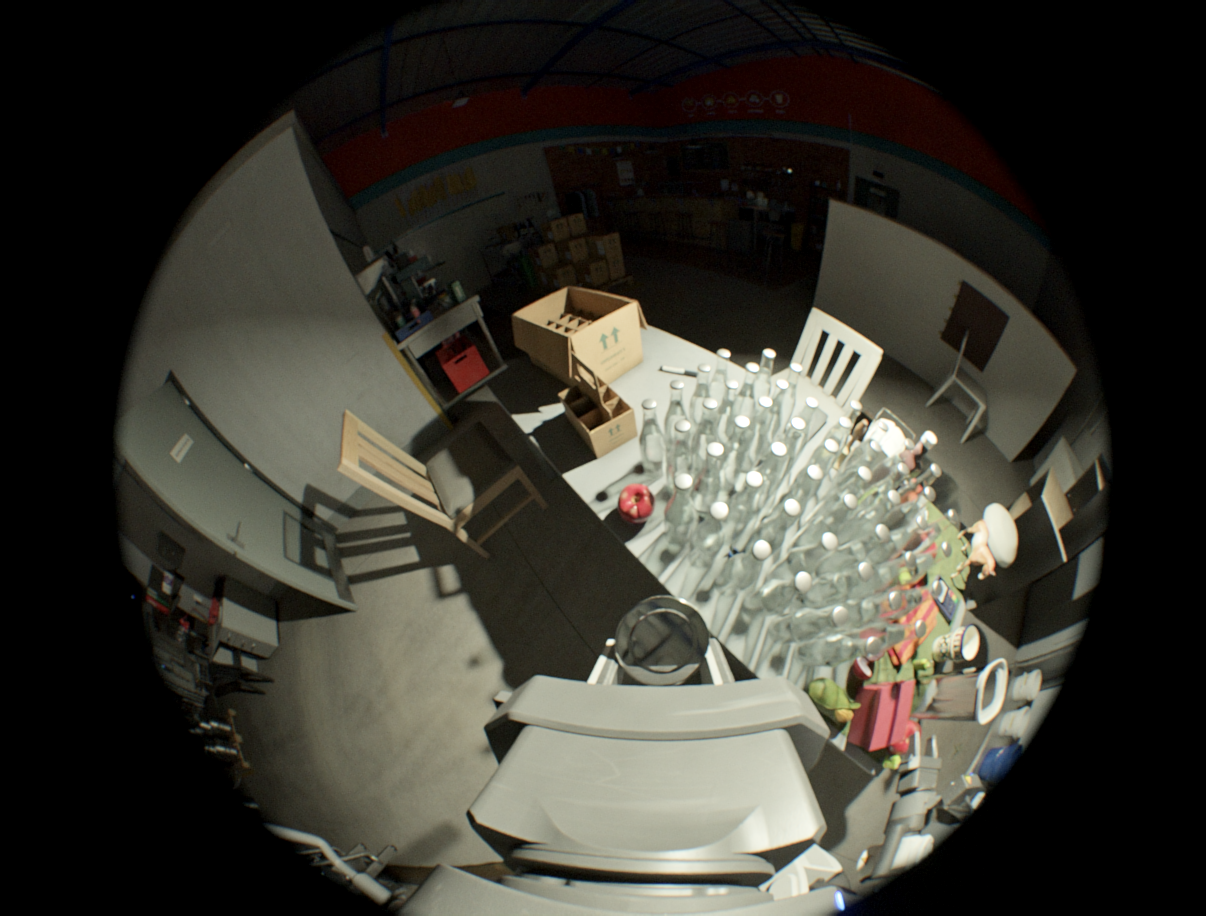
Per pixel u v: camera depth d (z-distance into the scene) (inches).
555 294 38.30
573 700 2.84
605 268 118.42
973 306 29.26
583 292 37.07
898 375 68.00
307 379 42.90
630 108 123.05
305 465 52.05
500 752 2.45
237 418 28.35
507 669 42.61
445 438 82.95
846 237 59.08
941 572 14.42
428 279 131.21
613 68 65.65
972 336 35.39
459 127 81.68
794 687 2.63
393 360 59.38
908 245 39.97
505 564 55.54
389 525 66.54
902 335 64.44
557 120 112.42
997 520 12.46
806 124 68.44
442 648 45.57
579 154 147.74
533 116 101.10
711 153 148.91
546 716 2.50
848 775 17.00
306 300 32.50
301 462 50.62
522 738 2.15
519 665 42.97
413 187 100.31
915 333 58.66
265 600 46.49
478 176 123.04
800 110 59.48
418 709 36.88
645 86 94.26
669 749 1.99
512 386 40.68
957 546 14.79
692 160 167.76
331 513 65.19
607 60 53.92
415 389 68.83
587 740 2.20
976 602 21.46
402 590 54.30
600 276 119.97
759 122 92.54
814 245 149.81
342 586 51.56
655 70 69.39
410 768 27.09
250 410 31.45
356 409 58.25
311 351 40.38
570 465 30.06
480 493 46.34
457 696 39.29
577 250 115.62
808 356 46.33
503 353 107.80
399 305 99.33
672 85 94.90
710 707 2.51
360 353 51.36
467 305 65.44
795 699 2.25
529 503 63.43
